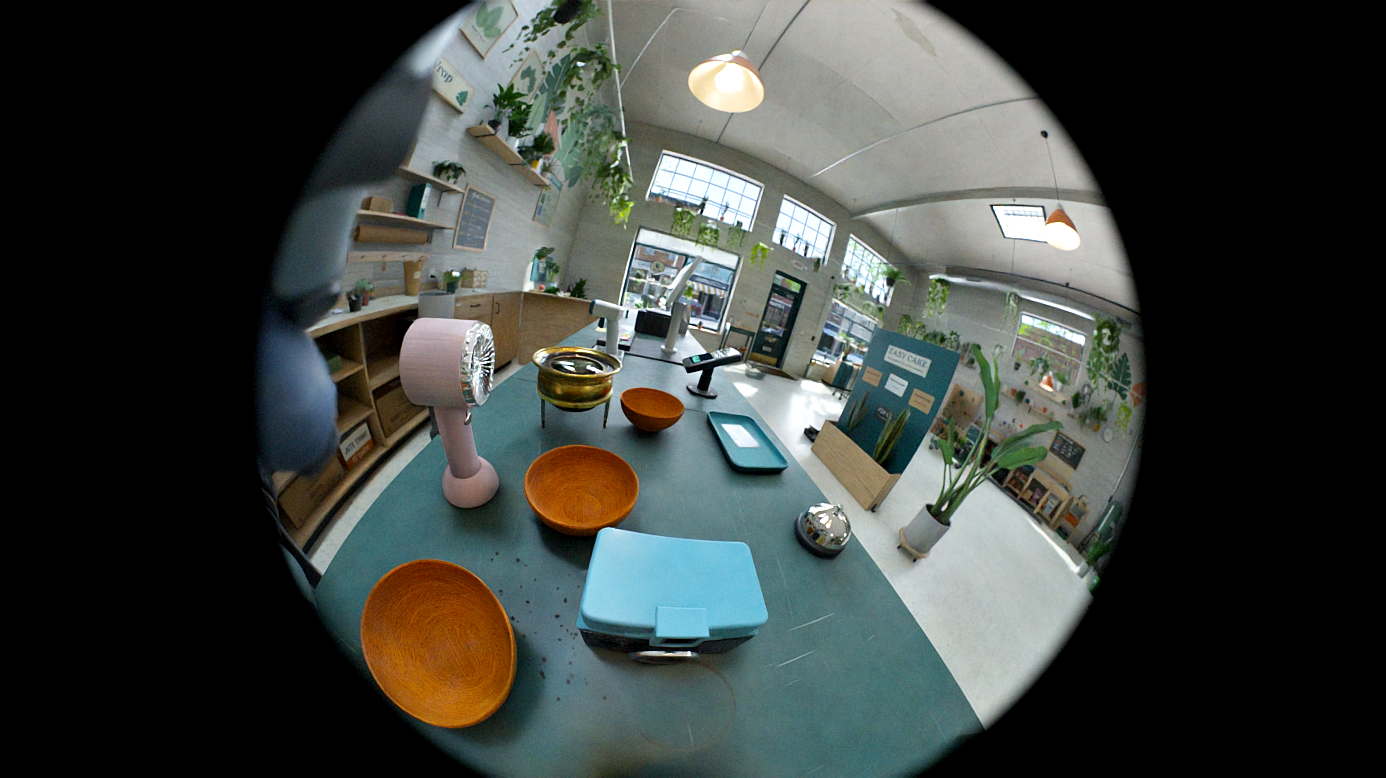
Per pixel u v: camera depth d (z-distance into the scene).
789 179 4.648
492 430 0.294
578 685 0.077
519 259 2.664
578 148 2.746
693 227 4.874
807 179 4.520
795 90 1.875
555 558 0.174
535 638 0.098
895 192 3.343
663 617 0.095
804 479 0.416
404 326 0.914
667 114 3.179
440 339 0.121
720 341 6.082
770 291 6.037
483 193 1.386
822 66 1.202
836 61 1.016
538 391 0.329
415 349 0.107
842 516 0.263
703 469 0.379
